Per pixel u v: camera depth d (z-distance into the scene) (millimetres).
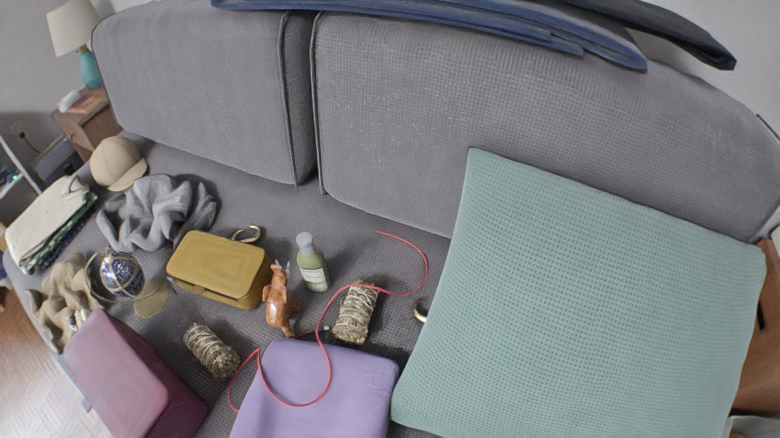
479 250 409
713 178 346
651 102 349
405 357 508
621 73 362
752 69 374
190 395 394
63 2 994
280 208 723
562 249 369
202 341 461
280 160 695
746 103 424
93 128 922
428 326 432
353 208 723
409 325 547
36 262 530
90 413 705
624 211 382
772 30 300
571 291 350
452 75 439
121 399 314
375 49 462
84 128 884
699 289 310
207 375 468
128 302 544
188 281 533
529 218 399
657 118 353
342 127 575
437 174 558
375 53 465
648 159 388
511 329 364
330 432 404
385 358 477
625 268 342
